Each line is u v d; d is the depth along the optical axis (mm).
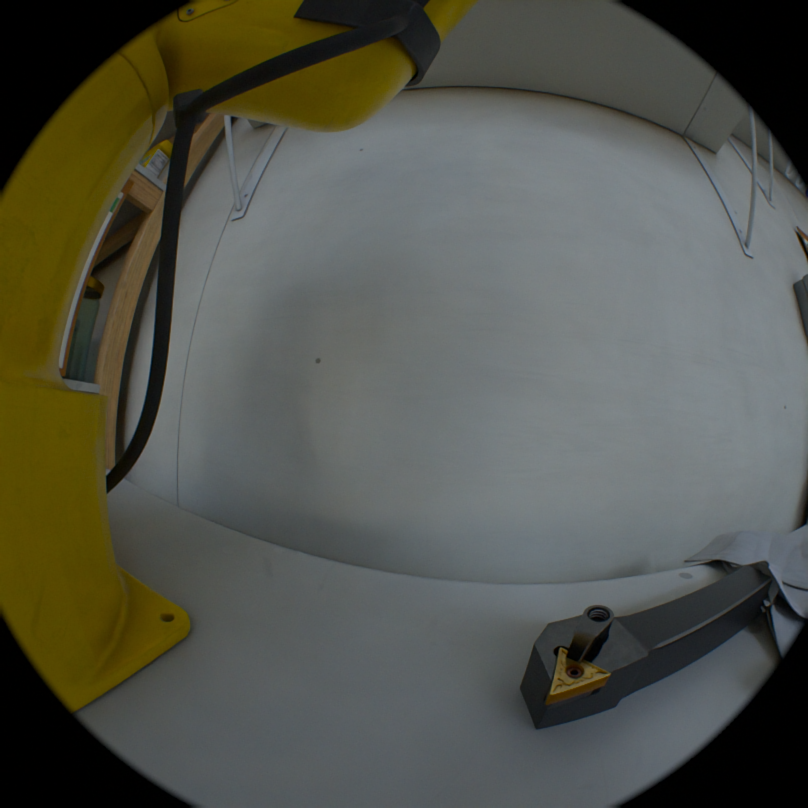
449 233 259
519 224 247
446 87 289
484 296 247
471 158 265
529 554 218
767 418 167
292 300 282
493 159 260
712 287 198
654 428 206
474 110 274
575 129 245
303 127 93
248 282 298
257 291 293
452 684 59
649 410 209
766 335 172
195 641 56
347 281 272
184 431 296
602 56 142
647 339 214
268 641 68
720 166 187
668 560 186
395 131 290
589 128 241
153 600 60
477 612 99
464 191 261
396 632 85
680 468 196
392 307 261
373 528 244
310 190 299
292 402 270
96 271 438
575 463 219
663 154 216
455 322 249
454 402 243
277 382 275
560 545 213
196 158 332
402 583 124
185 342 310
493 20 141
